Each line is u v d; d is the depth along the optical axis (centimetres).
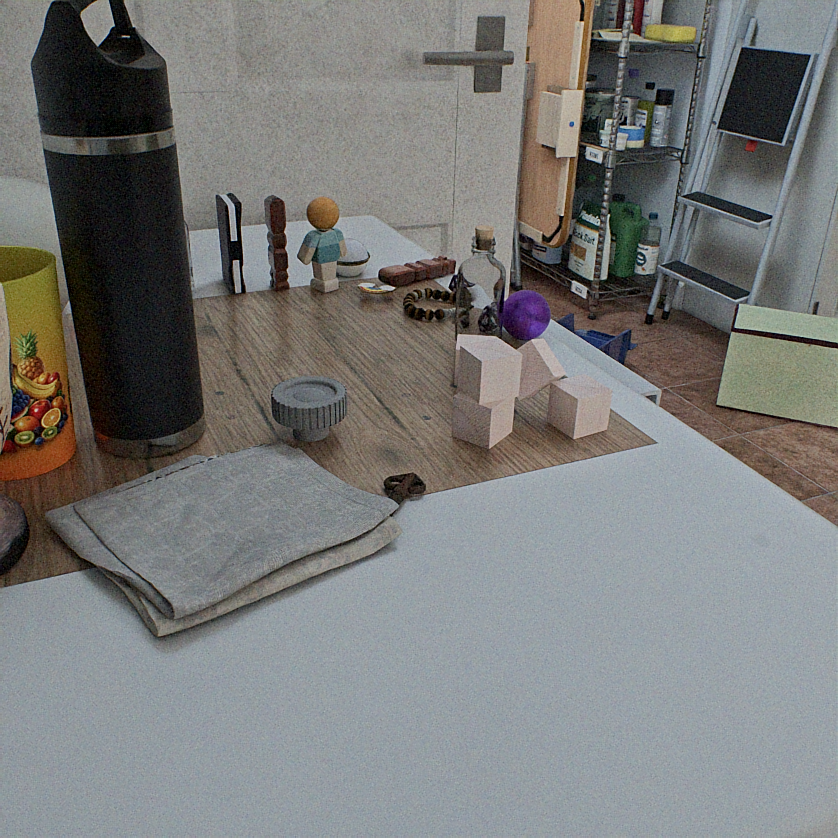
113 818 30.6
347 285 84.2
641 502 50.2
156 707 35.4
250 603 41.4
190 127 107.1
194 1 101.0
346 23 108.9
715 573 44.2
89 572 43.2
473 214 127.3
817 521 48.7
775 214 254.9
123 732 34.1
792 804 31.7
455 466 53.3
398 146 118.3
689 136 295.2
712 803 31.7
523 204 333.2
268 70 108.6
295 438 56.1
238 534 45.0
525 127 322.8
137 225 46.8
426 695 36.3
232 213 77.6
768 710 35.8
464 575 43.7
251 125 109.8
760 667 38.1
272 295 81.1
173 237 48.9
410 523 47.8
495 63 112.0
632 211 341.6
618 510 49.3
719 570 44.4
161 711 35.2
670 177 317.2
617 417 59.8
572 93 284.2
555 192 309.4
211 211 112.8
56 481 50.8
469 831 30.5
